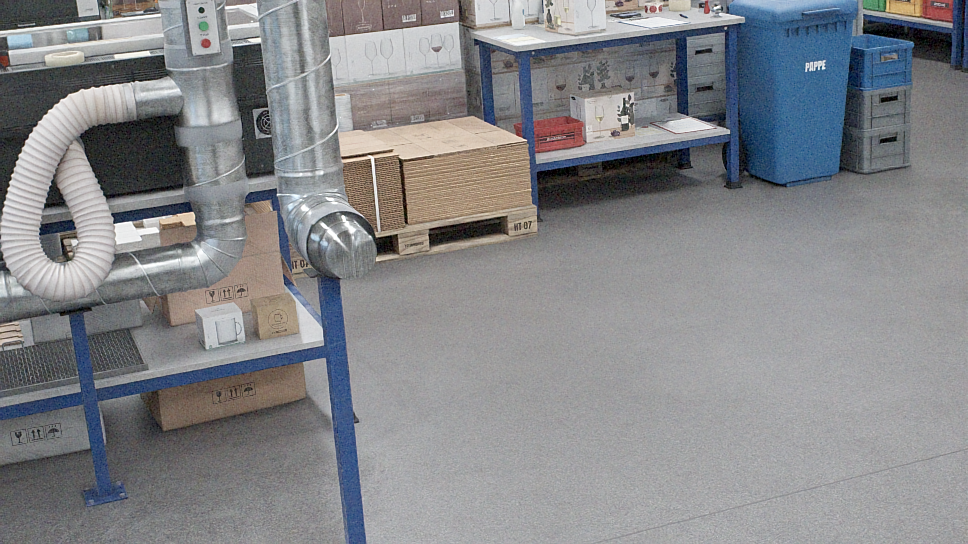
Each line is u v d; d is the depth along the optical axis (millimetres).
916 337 5063
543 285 5910
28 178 3889
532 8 7206
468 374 5015
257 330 4629
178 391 4697
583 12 6715
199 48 3908
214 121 4019
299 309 4878
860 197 6868
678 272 5953
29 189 3893
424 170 6352
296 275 6235
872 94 7147
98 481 4242
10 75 4018
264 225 4811
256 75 4268
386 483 4227
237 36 4343
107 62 4104
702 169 7607
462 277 6088
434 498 4111
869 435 4317
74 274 3918
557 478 4181
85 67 4086
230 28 4339
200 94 3989
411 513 4031
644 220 6740
